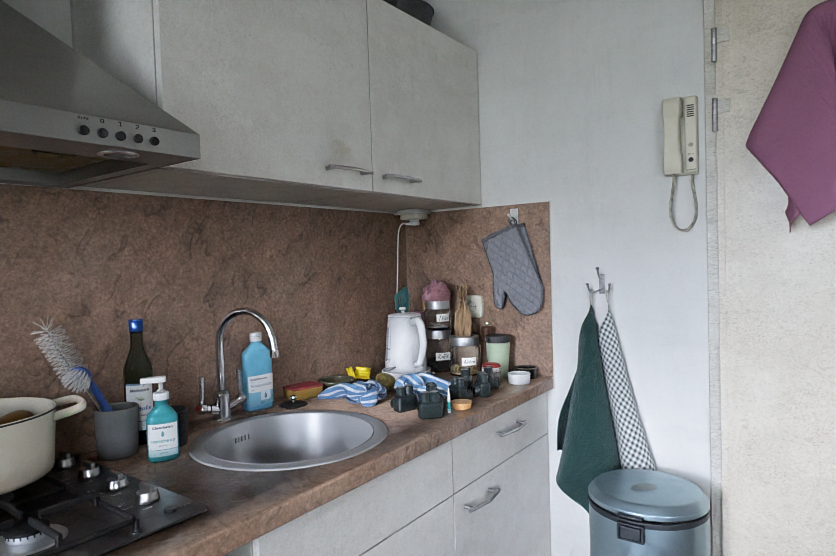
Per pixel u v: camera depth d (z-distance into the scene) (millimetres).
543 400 1891
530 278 1900
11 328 1160
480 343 2059
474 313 2043
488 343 1918
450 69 1872
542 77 1883
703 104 1607
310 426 1529
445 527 1409
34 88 787
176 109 1087
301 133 1343
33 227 1193
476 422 1490
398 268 2195
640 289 1729
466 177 1948
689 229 1625
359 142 1508
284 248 1739
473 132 1989
